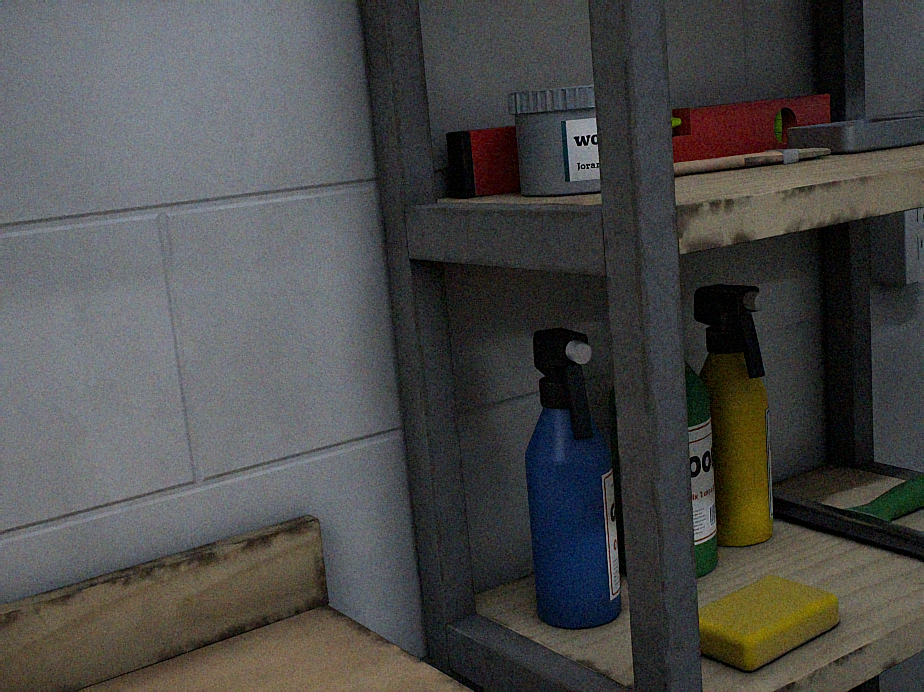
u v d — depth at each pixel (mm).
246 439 899
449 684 785
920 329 1374
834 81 1196
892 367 1351
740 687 827
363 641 861
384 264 952
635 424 734
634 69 684
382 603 987
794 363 1253
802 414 1269
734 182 854
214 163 861
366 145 931
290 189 898
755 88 1174
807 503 1137
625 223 708
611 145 705
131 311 838
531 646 919
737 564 1039
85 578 840
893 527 1061
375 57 900
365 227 938
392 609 993
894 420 1364
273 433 912
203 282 866
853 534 1064
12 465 802
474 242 839
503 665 912
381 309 955
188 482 876
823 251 1260
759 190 773
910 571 992
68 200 804
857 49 1191
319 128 906
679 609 755
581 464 913
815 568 1016
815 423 1283
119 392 839
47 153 793
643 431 729
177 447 868
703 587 998
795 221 778
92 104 807
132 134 824
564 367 902
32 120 785
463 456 1018
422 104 907
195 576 866
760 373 1038
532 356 1049
